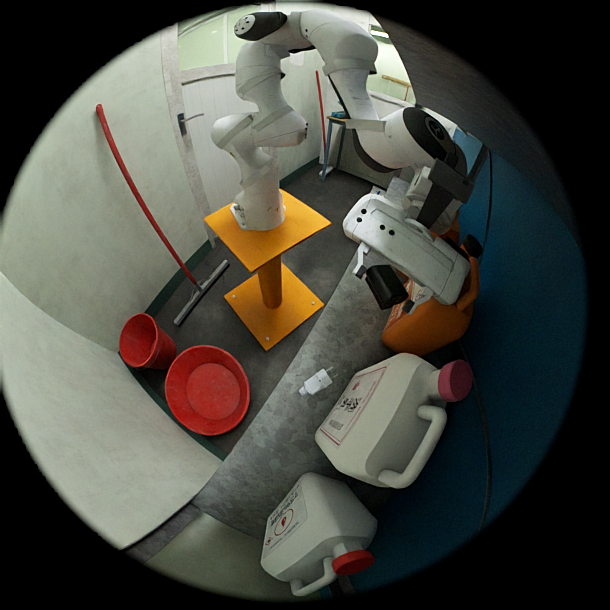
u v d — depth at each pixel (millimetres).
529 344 148
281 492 290
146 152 543
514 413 118
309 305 1237
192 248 1239
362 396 266
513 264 253
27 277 209
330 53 106
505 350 221
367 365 428
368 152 249
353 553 62
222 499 269
